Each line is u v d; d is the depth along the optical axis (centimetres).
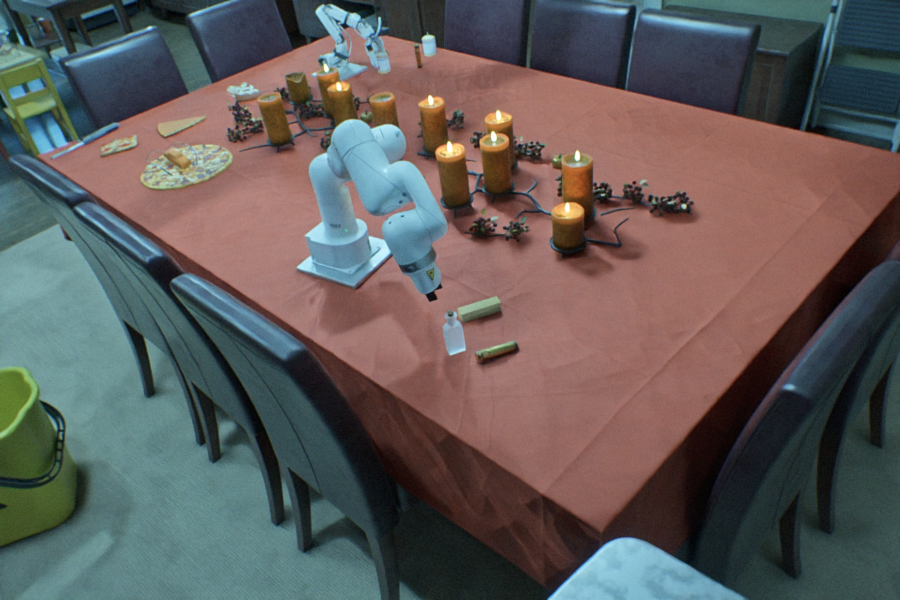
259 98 234.1
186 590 203.4
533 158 215.9
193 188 228.9
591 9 257.9
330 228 177.5
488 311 163.3
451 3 302.6
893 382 233.3
